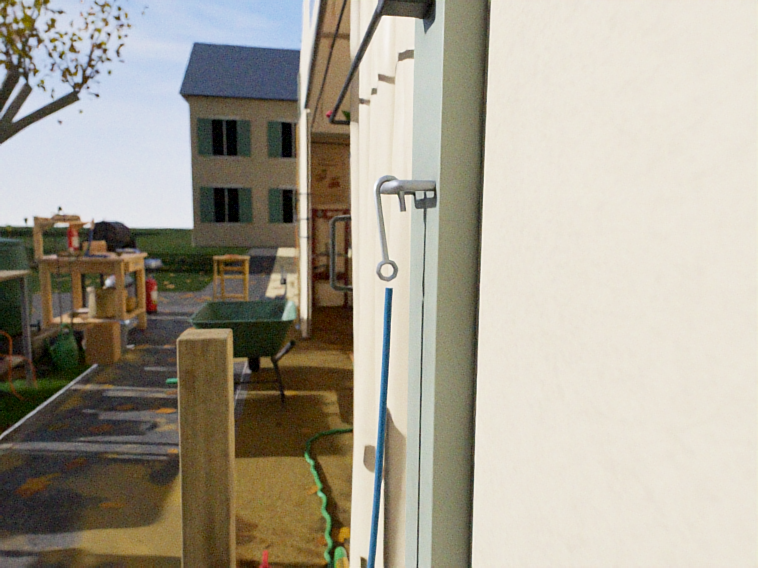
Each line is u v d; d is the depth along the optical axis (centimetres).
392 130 85.0
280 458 270.7
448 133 47.3
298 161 637.8
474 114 47.4
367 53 101.1
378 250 88.5
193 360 78.0
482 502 48.3
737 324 20.0
